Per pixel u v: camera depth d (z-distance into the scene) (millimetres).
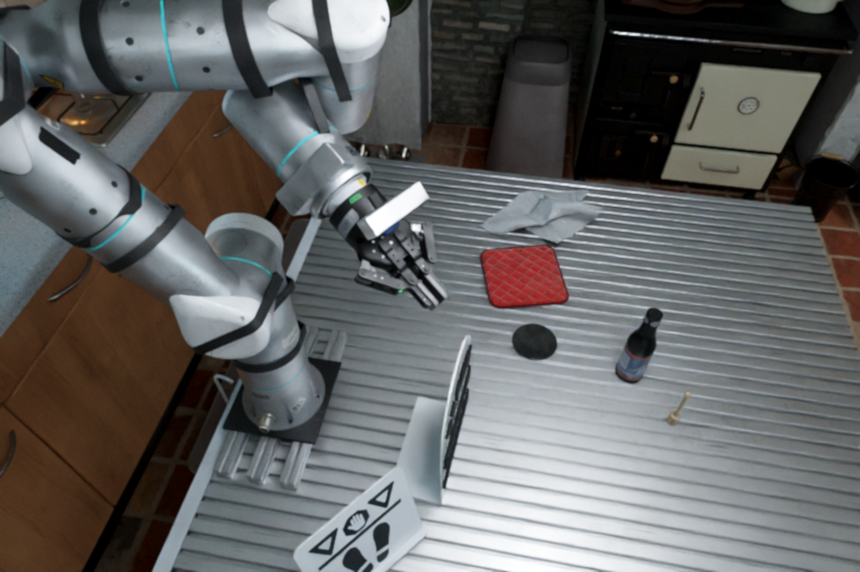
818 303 1392
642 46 2215
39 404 1336
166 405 1867
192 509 1088
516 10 2603
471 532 1060
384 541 989
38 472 1361
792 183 2781
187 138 1785
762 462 1145
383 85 2710
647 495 1102
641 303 1392
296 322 1032
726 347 1312
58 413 1400
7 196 651
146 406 1758
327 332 1339
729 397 1233
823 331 1340
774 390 1243
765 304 1395
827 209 2548
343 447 1162
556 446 1176
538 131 2574
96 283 1471
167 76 654
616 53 2251
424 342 1321
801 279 1441
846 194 2733
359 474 1136
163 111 1597
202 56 647
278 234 945
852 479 1133
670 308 1382
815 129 2639
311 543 870
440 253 1505
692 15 2148
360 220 699
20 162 614
